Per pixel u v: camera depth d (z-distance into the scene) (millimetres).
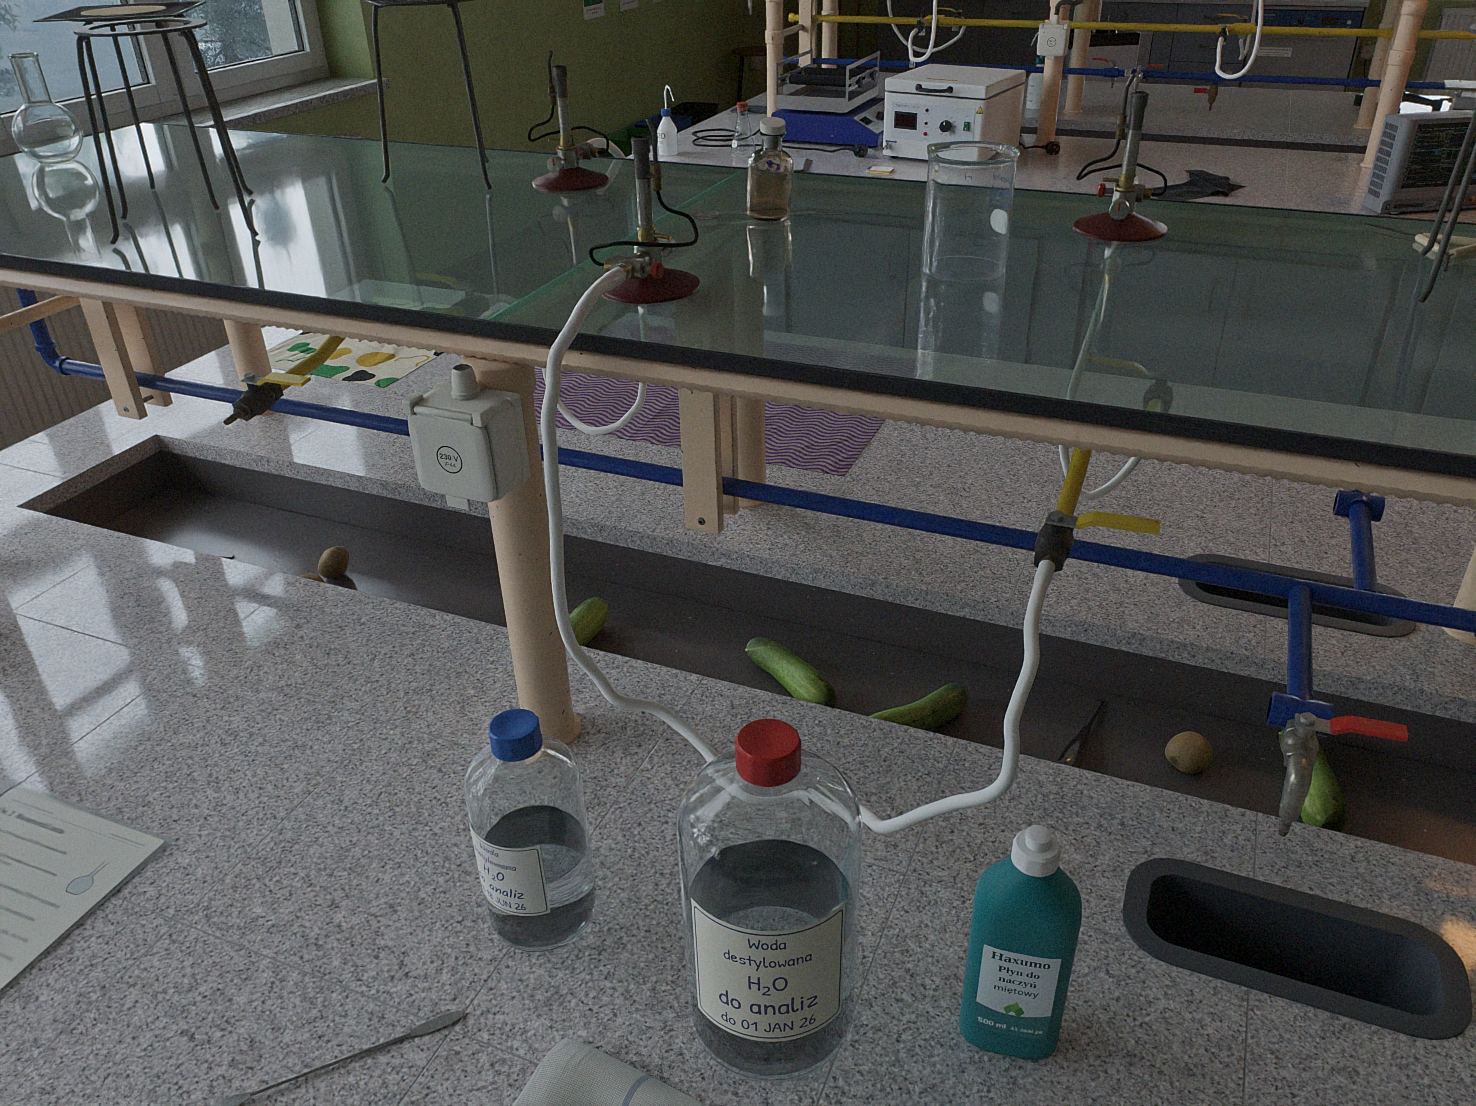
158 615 1463
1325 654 1337
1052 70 3511
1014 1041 889
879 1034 921
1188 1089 874
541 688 1187
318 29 4527
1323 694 1327
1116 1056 900
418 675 1342
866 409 883
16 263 1199
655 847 1101
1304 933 1028
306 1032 935
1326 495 1661
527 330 980
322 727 1265
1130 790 1152
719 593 1614
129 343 1666
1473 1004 932
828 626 1566
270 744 1243
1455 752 1298
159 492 1964
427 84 4895
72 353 3457
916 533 1595
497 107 5381
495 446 971
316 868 1088
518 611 1137
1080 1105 865
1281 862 1066
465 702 1297
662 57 6779
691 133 3928
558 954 996
